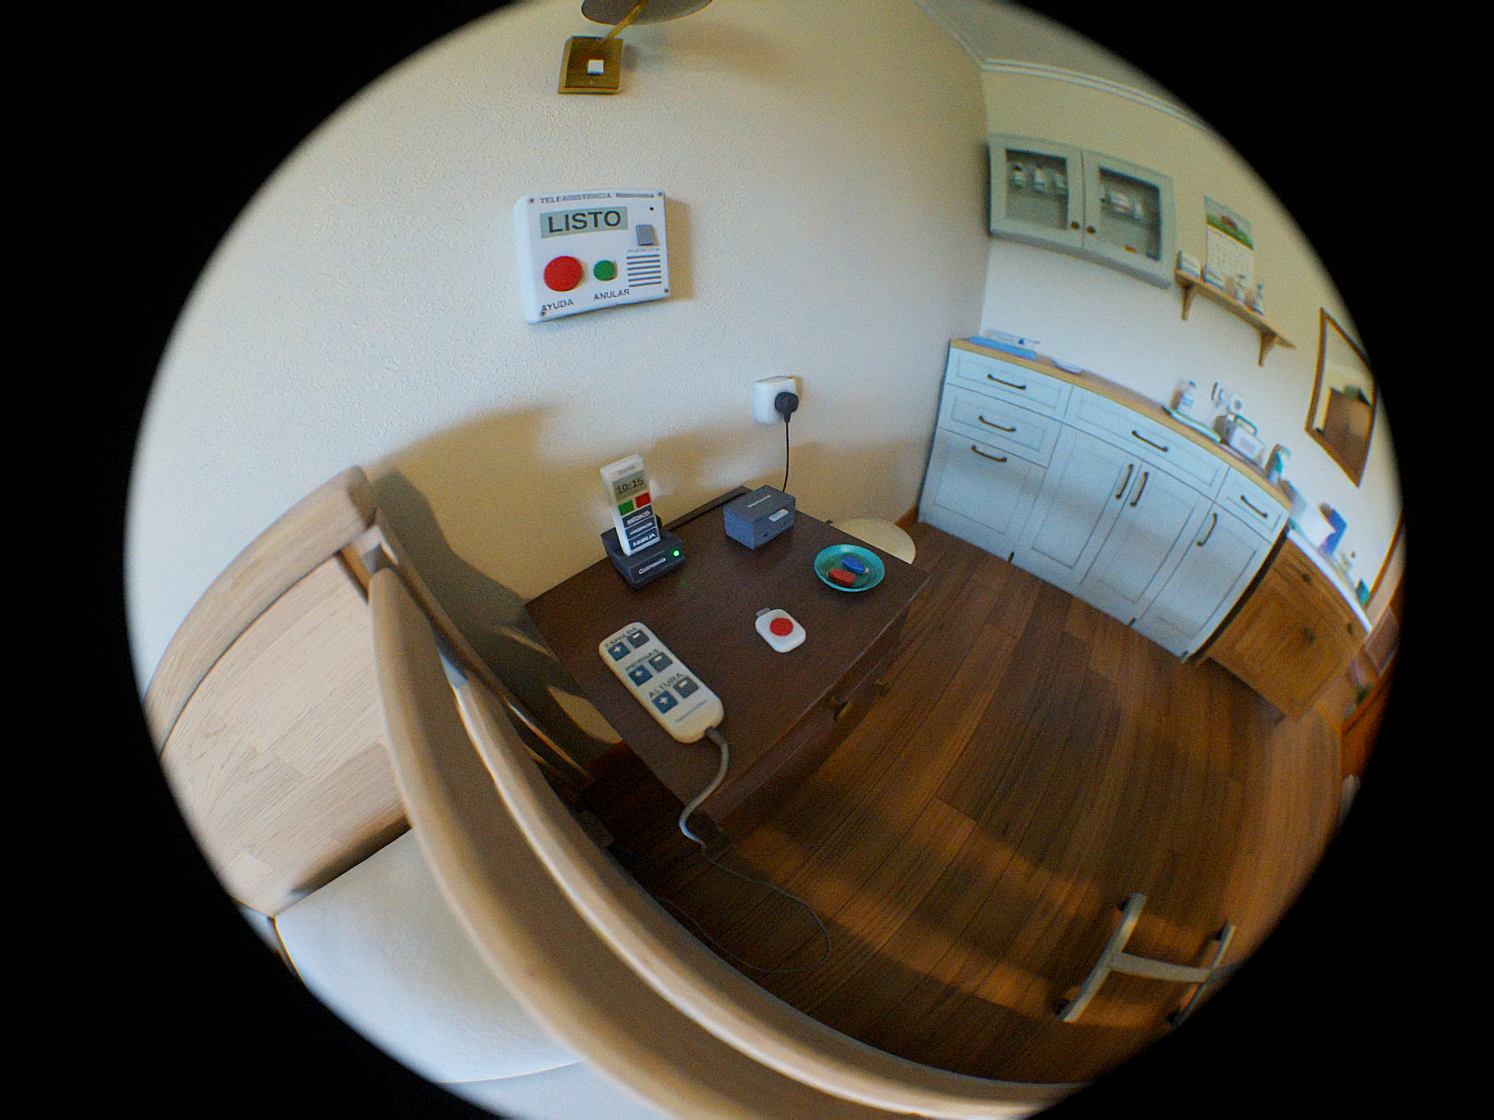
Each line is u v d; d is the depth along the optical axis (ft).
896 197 2.124
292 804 0.494
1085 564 3.962
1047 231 2.676
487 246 0.853
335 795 0.707
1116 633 3.818
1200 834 1.487
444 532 1.310
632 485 1.611
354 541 0.719
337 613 0.695
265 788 0.380
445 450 1.174
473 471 1.309
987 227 3.472
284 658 0.537
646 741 1.227
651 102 0.757
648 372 1.706
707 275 1.611
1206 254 1.345
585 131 0.728
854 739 3.183
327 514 0.588
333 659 0.703
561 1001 0.185
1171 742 2.492
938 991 1.321
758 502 2.014
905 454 4.478
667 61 0.568
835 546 1.928
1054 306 3.693
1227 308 1.569
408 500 1.128
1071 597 4.372
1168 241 1.538
